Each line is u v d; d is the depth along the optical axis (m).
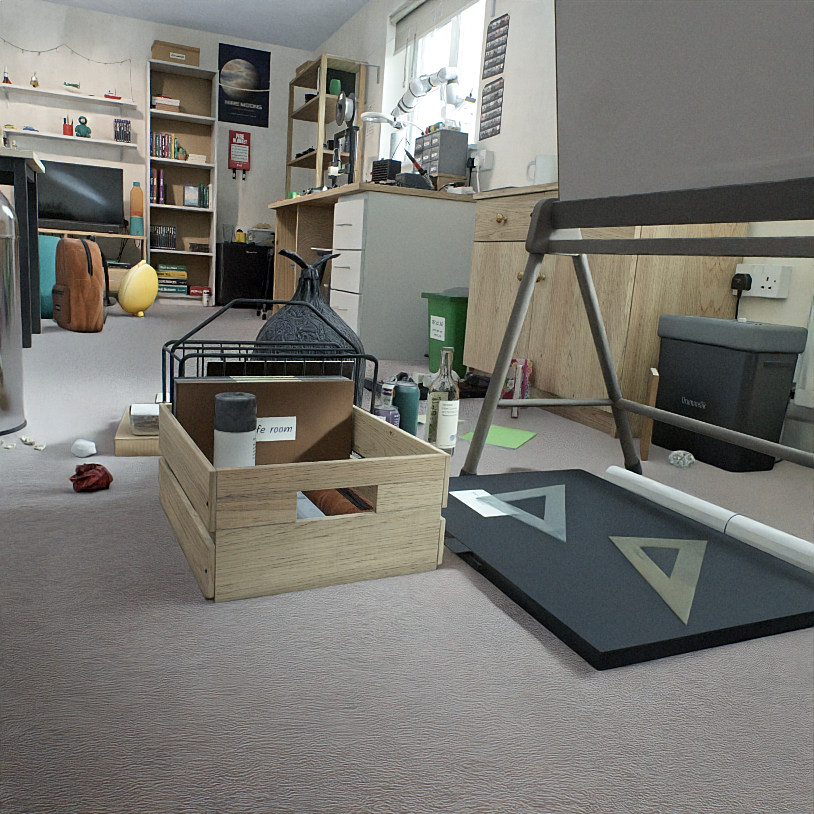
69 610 0.828
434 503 0.983
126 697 0.675
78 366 2.485
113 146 5.496
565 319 2.100
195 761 0.596
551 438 1.885
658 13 0.991
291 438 1.205
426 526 0.985
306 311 1.599
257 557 0.880
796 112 0.825
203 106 5.701
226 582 0.869
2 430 1.541
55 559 0.958
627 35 1.052
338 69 4.880
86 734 0.620
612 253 1.135
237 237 5.793
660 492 1.332
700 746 0.661
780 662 0.821
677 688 0.753
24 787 0.554
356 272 3.143
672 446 1.828
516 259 2.343
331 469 0.901
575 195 1.227
